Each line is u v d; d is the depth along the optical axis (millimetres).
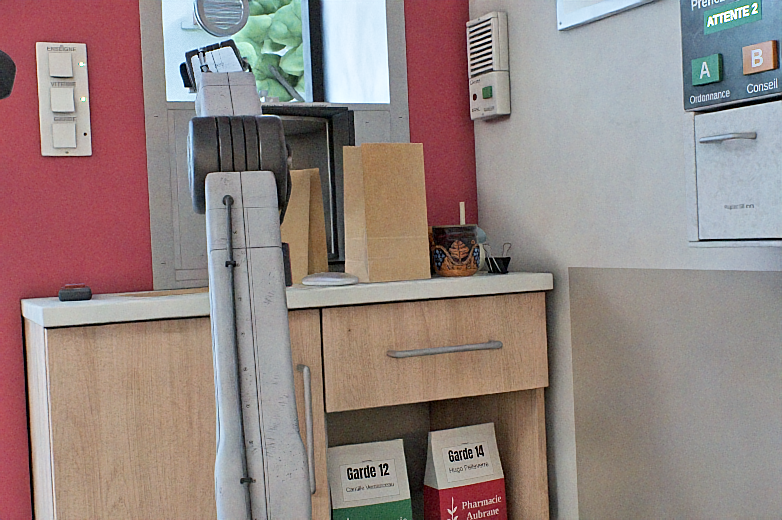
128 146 1954
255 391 1155
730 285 1572
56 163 1902
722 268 1586
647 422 1766
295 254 1971
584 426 1933
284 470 1117
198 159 1254
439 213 2216
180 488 1702
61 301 1741
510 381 1951
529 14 2032
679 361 1685
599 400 1887
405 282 1859
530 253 2072
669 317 1702
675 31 1655
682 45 1403
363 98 2292
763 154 1281
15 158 1873
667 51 1675
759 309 1521
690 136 1398
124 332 1665
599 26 1833
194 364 1711
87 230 1924
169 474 1695
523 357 1963
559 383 2002
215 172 1256
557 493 2027
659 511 1749
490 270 2068
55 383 1623
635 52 1747
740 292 1554
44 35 1893
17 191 1875
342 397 1816
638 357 1779
